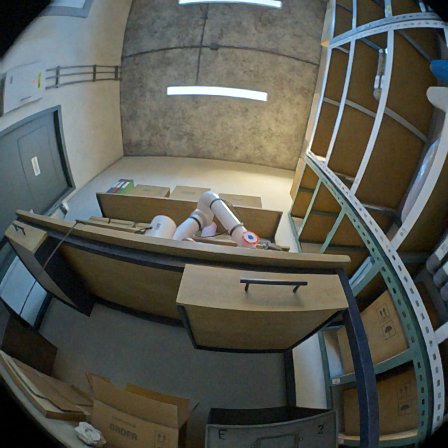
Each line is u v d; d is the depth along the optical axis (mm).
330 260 513
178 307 386
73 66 847
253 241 791
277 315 418
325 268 534
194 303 377
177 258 498
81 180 1782
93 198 1670
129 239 479
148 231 644
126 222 1147
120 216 1433
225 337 558
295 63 1843
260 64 1904
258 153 2794
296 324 470
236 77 2048
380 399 279
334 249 1021
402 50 276
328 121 1205
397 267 444
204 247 500
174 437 203
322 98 1070
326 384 606
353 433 250
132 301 767
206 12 1304
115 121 2222
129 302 782
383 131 578
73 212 1429
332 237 945
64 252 568
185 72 1974
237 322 452
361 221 713
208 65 1923
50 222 454
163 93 2160
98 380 252
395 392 238
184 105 2308
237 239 826
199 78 2049
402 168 671
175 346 768
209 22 1444
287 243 1511
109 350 636
